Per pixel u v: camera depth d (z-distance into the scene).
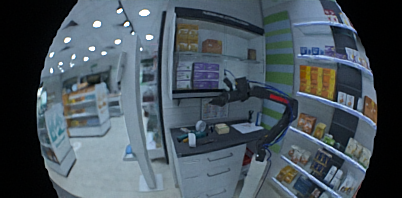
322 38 0.521
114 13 1.182
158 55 1.372
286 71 1.052
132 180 1.348
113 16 1.272
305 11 0.539
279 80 1.169
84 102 1.924
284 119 0.572
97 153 1.680
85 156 1.433
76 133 1.874
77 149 1.499
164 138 1.722
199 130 1.013
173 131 1.071
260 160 0.664
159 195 1.210
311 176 0.605
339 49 0.355
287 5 0.706
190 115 1.185
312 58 0.573
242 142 0.918
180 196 1.249
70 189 0.486
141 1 1.171
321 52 0.487
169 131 1.149
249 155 1.278
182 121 1.171
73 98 1.741
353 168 0.253
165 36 0.881
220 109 1.278
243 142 0.922
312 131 0.734
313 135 0.665
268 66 1.287
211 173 0.907
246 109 1.422
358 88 0.256
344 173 0.357
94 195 0.772
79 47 1.672
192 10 0.662
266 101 1.410
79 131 1.926
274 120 1.307
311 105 0.833
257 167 0.663
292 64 0.955
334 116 0.545
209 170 0.888
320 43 0.569
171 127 1.144
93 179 1.034
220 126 1.082
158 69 1.430
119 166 1.554
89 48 2.241
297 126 0.869
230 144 0.884
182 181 0.828
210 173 0.903
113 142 2.227
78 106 2.024
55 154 0.480
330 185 0.395
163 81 1.002
